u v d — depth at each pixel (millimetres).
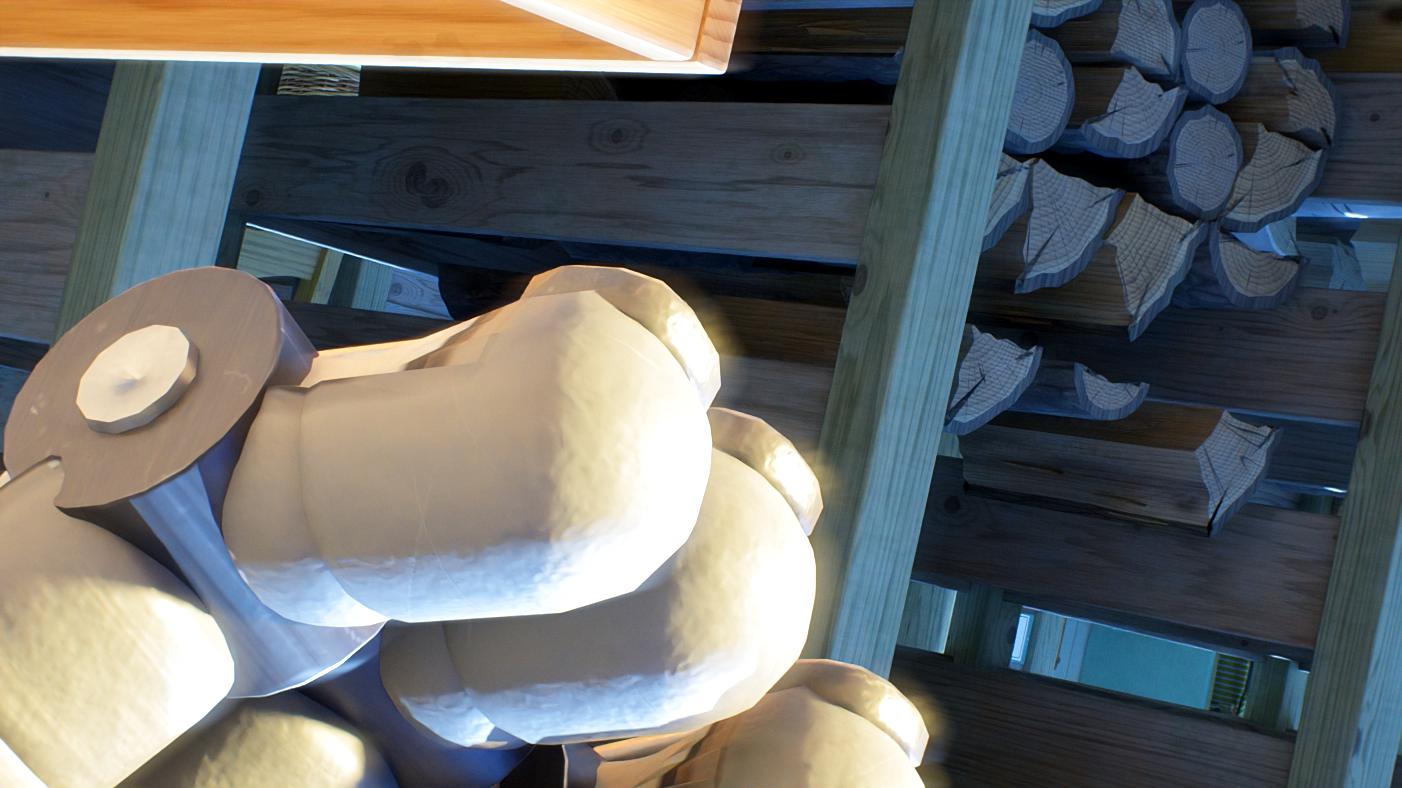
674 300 101
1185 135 1934
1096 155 1979
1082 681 9328
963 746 2203
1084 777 2105
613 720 111
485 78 2161
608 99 2108
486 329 99
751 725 118
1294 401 2031
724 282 2382
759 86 1999
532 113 1963
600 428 96
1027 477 2073
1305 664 3176
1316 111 1997
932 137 1629
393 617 102
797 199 1732
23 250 1415
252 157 2241
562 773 122
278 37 666
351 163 2128
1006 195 1835
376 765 117
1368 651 1919
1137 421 1987
